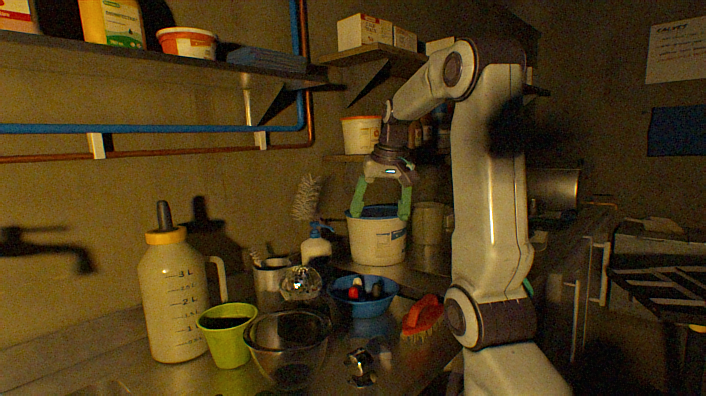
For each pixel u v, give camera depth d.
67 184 0.722
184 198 0.900
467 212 0.385
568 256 1.373
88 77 0.732
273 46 1.055
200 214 0.934
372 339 0.752
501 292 0.383
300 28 1.122
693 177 2.425
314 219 1.239
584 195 1.996
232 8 0.950
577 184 1.878
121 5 0.652
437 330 0.825
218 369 0.712
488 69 0.340
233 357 0.703
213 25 0.916
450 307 0.403
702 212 2.426
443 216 1.704
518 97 0.348
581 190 1.918
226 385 0.663
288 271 0.823
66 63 0.624
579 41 2.702
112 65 0.652
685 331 2.190
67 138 0.716
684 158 2.438
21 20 0.556
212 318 0.756
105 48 0.581
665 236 2.265
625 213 2.700
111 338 0.792
